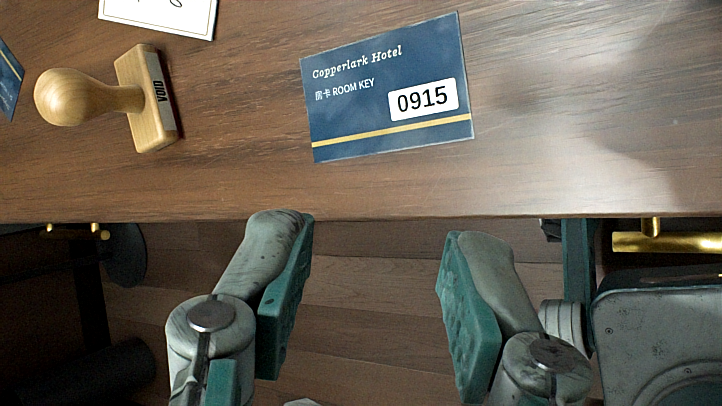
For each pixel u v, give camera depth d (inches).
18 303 71.49
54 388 65.01
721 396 20.50
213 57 11.44
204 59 11.60
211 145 11.86
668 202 7.04
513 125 8.07
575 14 7.35
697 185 6.83
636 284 24.56
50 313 75.24
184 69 12.01
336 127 9.85
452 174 8.74
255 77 10.84
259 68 10.75
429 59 8.63
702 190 6.80
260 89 10.81
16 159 17.25
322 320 57.86
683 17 6.64
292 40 10.18
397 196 9.38
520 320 3.17
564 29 7.46
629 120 7.17
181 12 10.98
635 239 11.20
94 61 13.95
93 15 13.70
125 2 10.71
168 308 73.34
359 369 55.97
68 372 67.74
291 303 3.34
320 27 9.78
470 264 3.72
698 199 6.84
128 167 13.75
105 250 79.23
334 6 9.54
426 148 8.94
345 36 9.50
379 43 9.10
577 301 28.58
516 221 44.34
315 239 56.76
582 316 28.00
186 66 11.96
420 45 8.68
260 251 3.56
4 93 17.02
